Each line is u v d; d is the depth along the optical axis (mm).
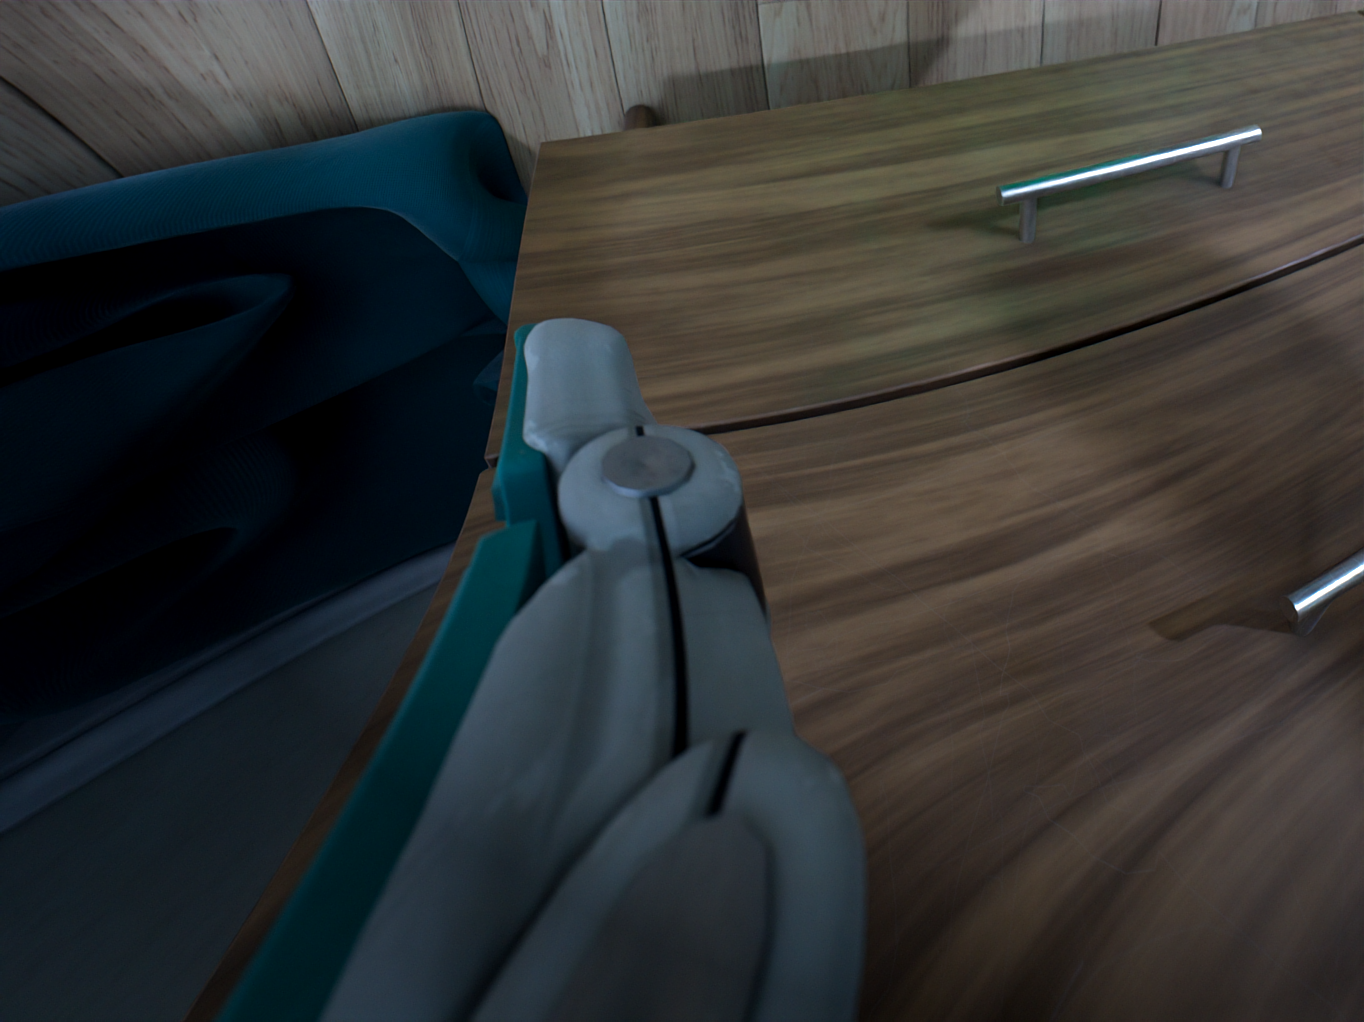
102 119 421
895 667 191
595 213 385
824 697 180
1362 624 205
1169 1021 142
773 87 644
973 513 252
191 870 461
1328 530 242
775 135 476
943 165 461
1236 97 552
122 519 444
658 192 411
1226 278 381
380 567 532
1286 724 179
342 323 504
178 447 433
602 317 316
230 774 486
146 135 431
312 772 479
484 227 475
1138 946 147
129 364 413
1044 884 152
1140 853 156
